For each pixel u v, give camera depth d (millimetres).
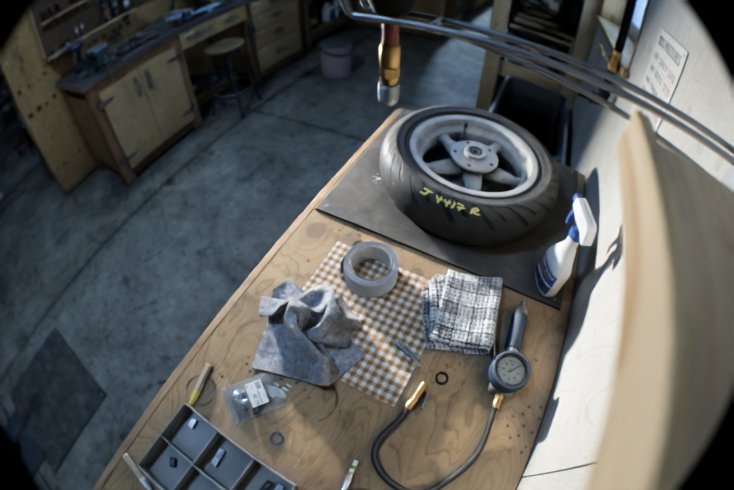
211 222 2041
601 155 834
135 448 502
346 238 821
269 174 2297
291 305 629
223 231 1995
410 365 626
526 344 647
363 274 759
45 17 1353
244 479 490
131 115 2035
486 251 787
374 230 827
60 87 1745
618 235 555
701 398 60
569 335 634
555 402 536
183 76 2322
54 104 1832
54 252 1897
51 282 1739
